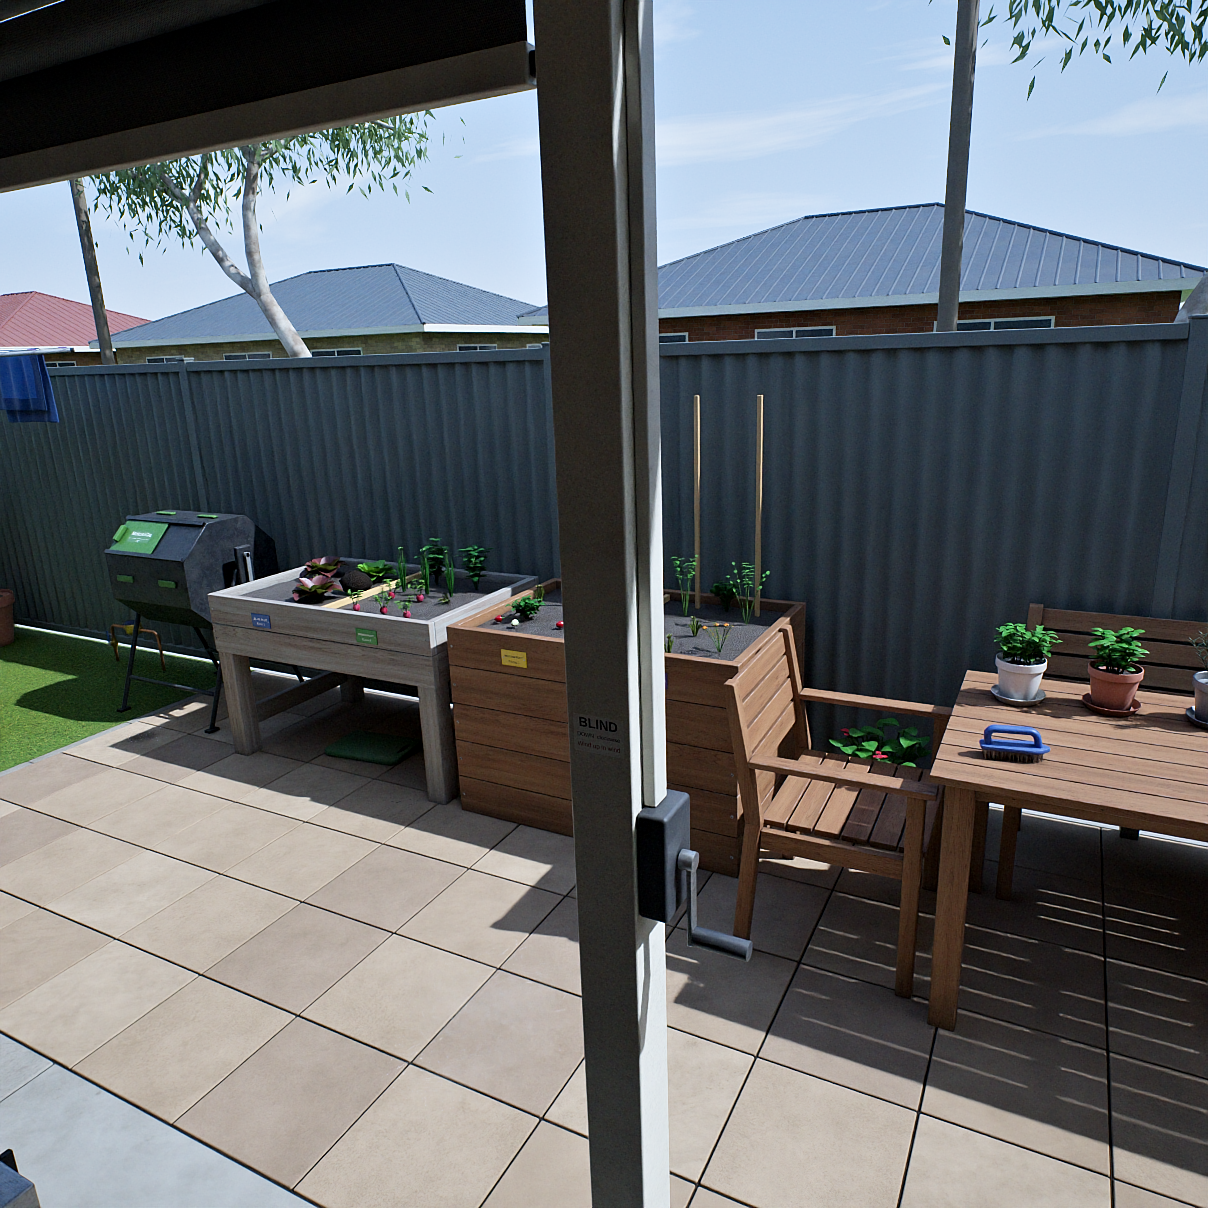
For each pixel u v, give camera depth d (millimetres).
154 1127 2119
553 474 3916
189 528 4360
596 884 1151
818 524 3443
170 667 5389
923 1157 1973
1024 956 2607
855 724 3590
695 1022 2393
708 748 2964
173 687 4570
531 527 4091
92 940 2825
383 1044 2353
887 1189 1901
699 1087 2181
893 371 3194
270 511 4826
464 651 3340
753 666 2652
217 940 2804
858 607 3476
